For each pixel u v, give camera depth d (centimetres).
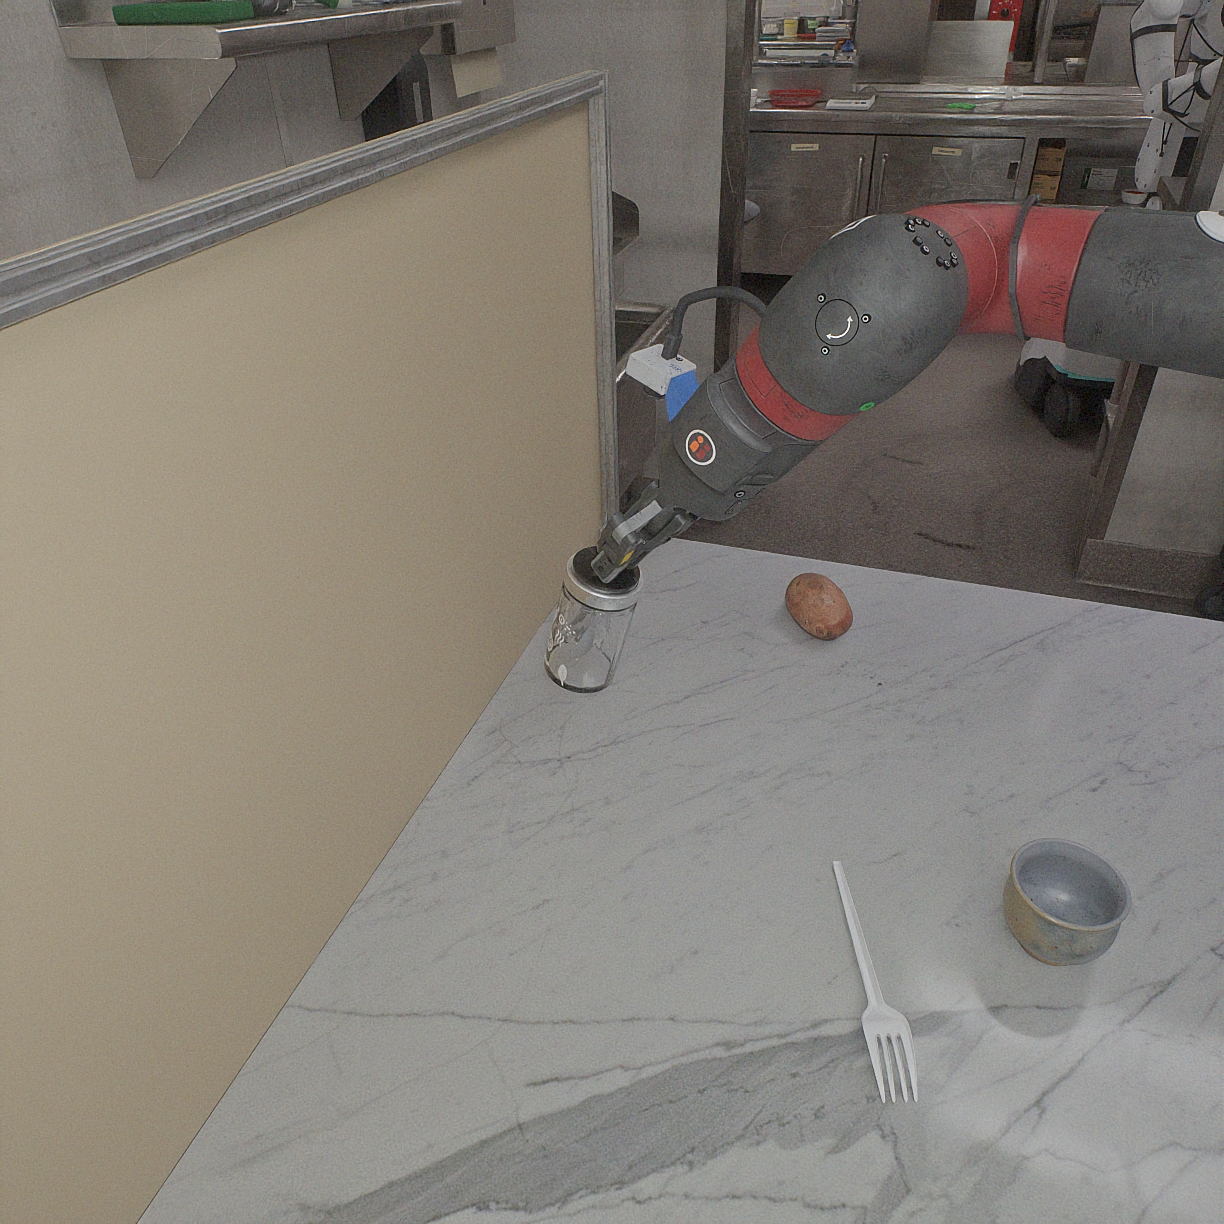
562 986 78.1
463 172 82.4
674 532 69.5
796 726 103.2
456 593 95.1
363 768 83.2
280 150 164.3
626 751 100.7
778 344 55.3
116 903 57.5
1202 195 202.4
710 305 251.9
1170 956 78.9
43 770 50.7
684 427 59.8
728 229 239.2
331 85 174.2
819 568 129.0
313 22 130.3
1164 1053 72.1
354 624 77.9
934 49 445.1
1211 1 263.1
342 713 78.4
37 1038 53.4
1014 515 289.0
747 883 86.2
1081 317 58.3
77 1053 56.5
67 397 48.3
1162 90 262.1
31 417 46.5
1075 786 94.9
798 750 100.2
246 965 71.4
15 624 47.6
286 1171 66.8
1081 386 322.3
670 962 79.7
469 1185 65.7
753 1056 72.8
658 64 224.1
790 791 95.4
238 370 59.8
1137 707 104.2
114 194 133.9
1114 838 89.3
